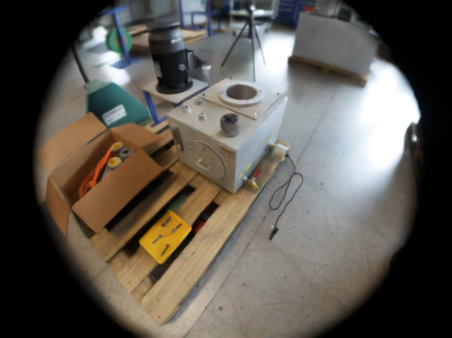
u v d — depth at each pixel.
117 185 0.746
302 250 0.846
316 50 2.261
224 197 0.930
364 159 1.261
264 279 0.763
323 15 2.056
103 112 1.130
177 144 0.934
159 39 0.818
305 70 2.391
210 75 2.197
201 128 0.752
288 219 0.957
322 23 1.993
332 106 1.753
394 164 1.229
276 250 0.849
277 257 0.827
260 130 0.802
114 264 0.696
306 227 0.926
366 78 2.060
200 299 0.707
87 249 0.818
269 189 1.086
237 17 5.250
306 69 2.420
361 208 0.992
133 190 0.770
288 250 0.848
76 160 0.858
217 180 0.942
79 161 0.876
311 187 1.096
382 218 0.942
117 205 0.718
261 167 1.048
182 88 1.051
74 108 1.742
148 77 2.188
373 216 0.954
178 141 0.884
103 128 0.948
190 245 0.753
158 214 0.903
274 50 2.991
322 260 0.810
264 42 3.355
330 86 2.075
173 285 0.646
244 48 3.023
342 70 2.176
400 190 1.069
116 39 2.250
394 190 1.071
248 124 0.773
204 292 0.726
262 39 3.524
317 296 0.705
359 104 1.814
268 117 0.815
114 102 1.166
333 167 1.207
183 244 0.866
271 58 2.681
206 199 0.904
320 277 0.759
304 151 1.308
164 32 0.810
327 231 0.907
